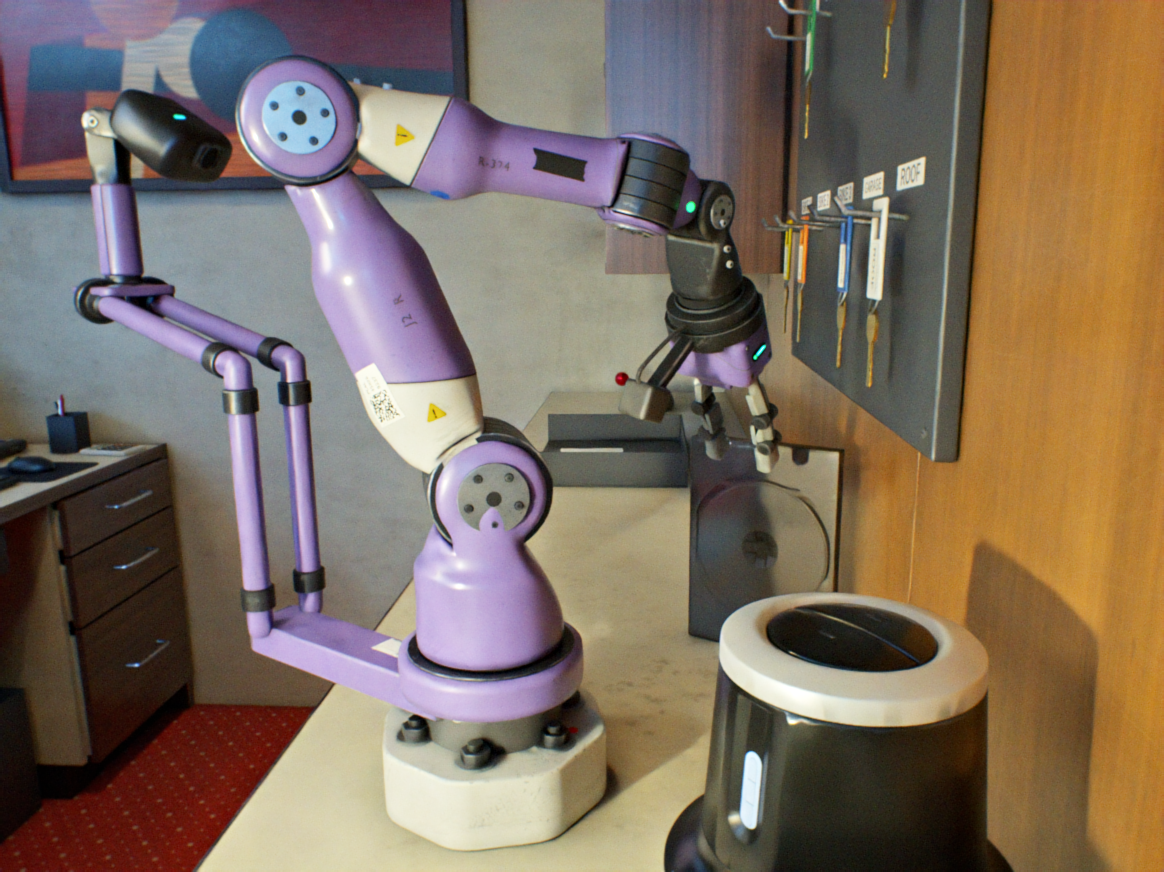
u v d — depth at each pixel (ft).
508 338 7.578
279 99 1.540
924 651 1.071
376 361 1.674
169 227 7.556
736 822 1.092
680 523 3.914
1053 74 1.302
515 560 1.785
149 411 7.900
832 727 0.991
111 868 6.182
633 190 1.750
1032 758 1.363
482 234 7.414
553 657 1.861
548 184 1.731
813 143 3.002
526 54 7.105
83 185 7.429
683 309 2.052
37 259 7.680
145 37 7.207
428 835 1.802
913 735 0.983
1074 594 1.230
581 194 1.756
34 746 6.895
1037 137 1.357
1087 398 1.196
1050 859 1.297
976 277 1.615
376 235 1.642
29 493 6.278
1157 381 1.028
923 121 1.761
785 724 1.018
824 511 2.464
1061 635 1.269
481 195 7.350
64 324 7.784
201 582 8.207
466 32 7.098
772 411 2.228
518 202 7.344
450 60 7.105
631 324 7.492
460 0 6.960
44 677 6.766
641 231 1.799
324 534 8.039
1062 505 1.268
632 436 5.552
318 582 2.201
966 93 1.569
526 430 5.983
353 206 1.633
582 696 2.063
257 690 8.399
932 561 1.863
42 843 6.448
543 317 7.524
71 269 7.681
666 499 4.294
